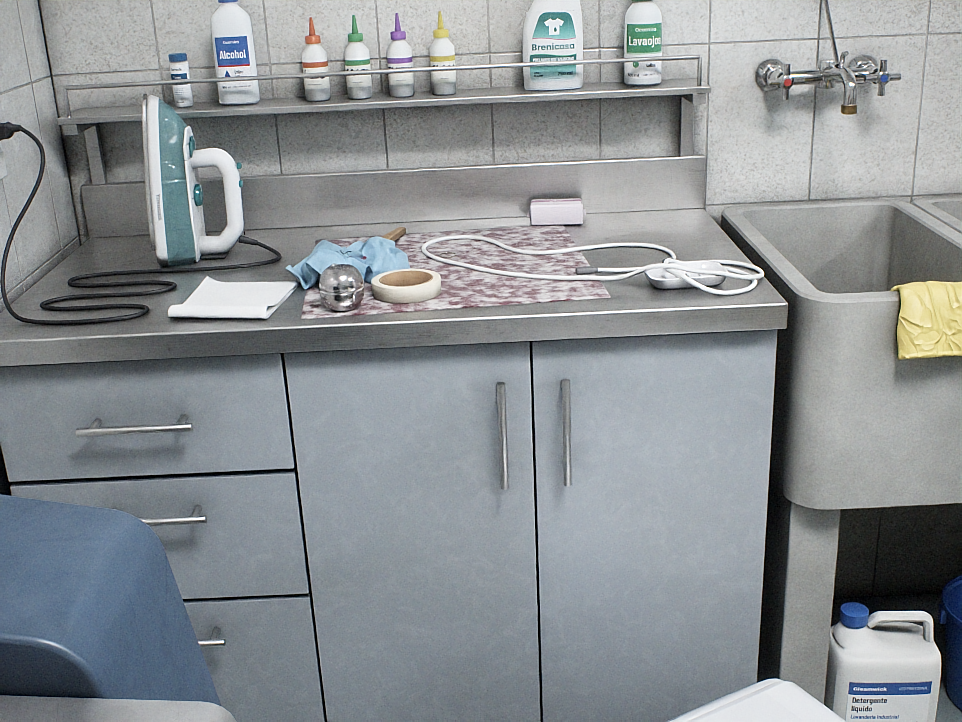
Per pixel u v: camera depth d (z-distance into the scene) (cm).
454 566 174.9
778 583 183.6
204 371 162.2
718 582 176.8
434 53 194.6
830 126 208.2
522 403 164.9
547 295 165.1
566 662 181.9
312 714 184.8
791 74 197.7
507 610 178.0
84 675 77.6
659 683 183.8
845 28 201.8
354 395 164.0
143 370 162.0
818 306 159.1
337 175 207.8
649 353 162.4
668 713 186.0
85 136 204.7
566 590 176.9
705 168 210.9
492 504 171.0
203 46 201.0
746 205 212.1
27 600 80.5
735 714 158.5
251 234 208.1
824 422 164.6
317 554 173.7
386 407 164.8
